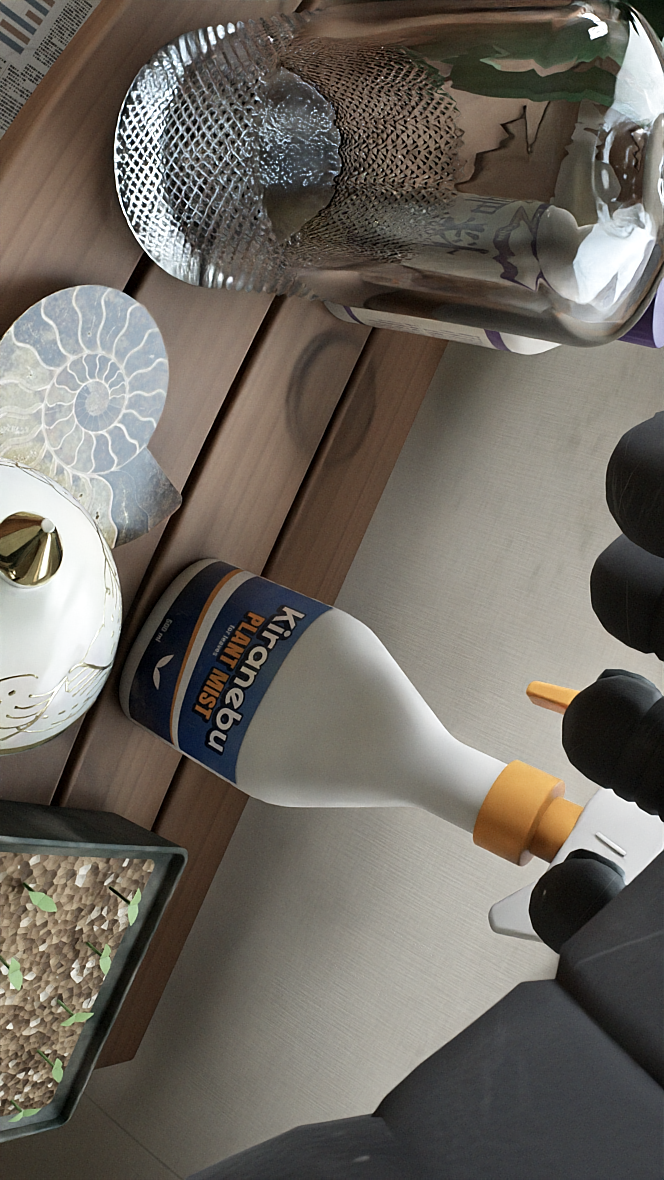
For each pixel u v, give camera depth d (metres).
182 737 0.316
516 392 0.472
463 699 0.441
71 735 0.329
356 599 0.490
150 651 0.331
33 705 0.199
